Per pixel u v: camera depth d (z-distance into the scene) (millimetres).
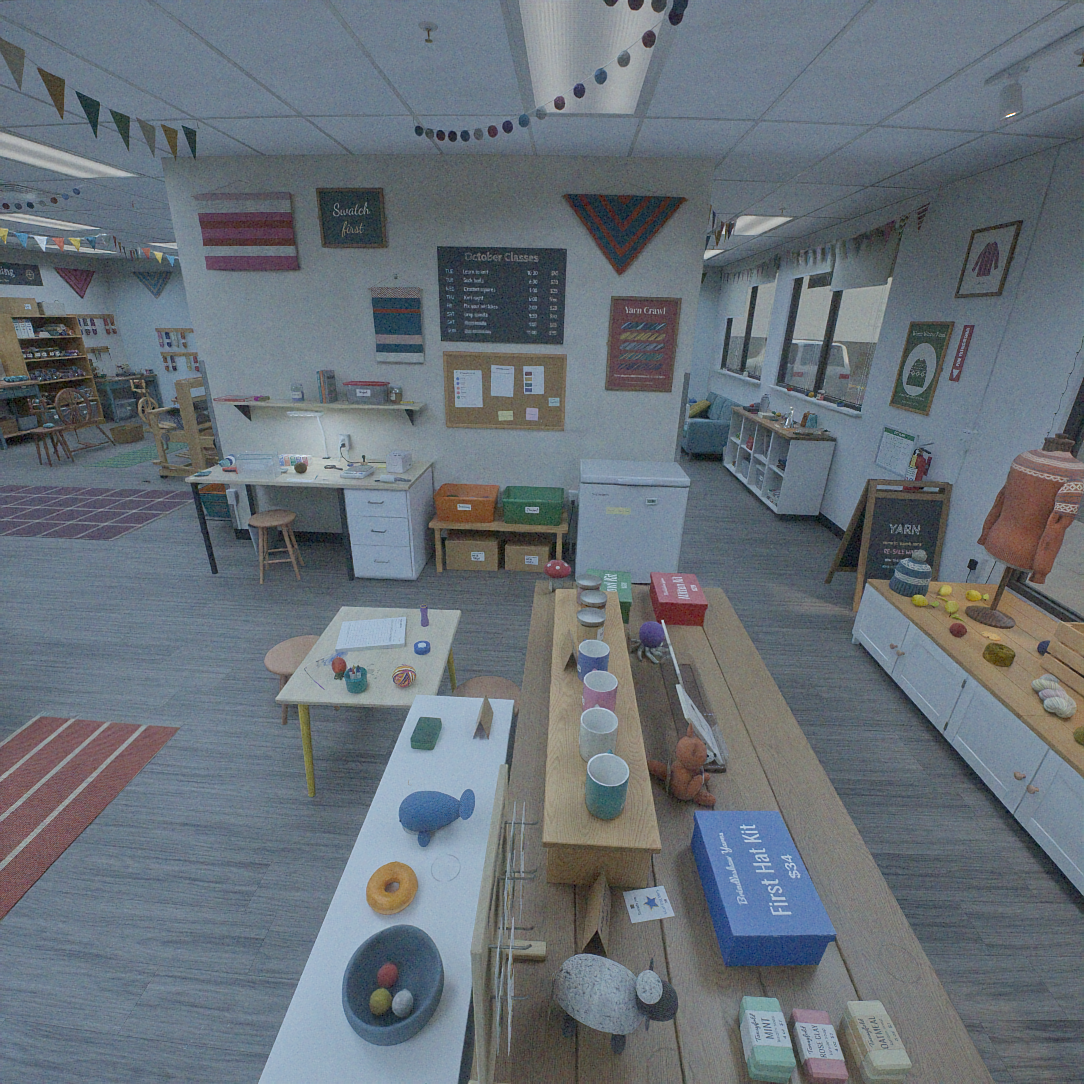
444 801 1178
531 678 1630
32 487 5753
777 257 6533
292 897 1731
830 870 1060
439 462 4188
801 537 4917
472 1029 926
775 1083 744
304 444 4184
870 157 3123
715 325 9415
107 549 4275
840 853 1095
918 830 2020
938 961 1579
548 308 3691
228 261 3654
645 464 3887
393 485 3548
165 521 4893
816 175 3555
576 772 1104
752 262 7566
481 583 3894
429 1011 816
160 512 5101
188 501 5422
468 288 3665
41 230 6281
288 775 2207
